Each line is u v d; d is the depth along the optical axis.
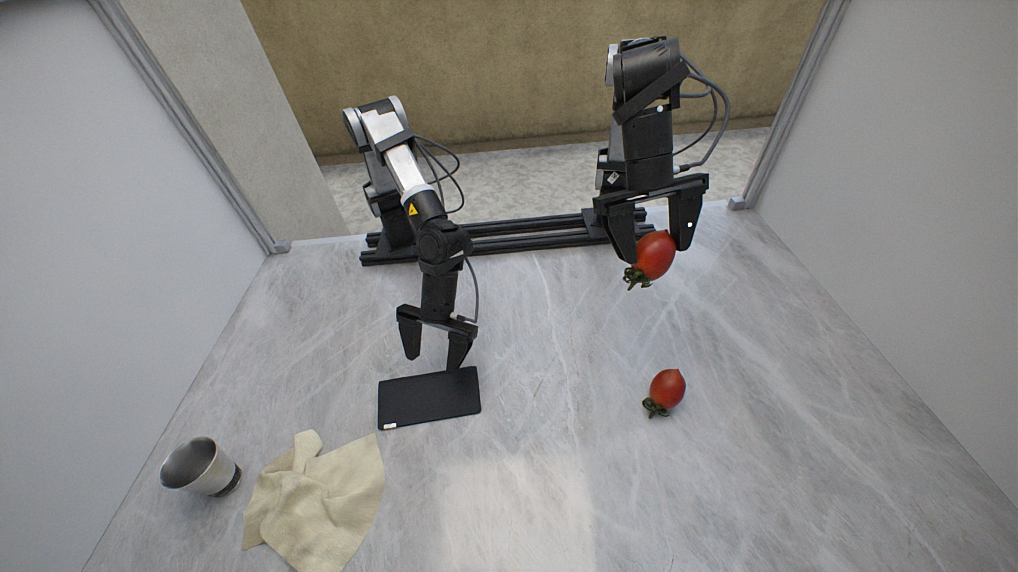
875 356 0.710
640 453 0.623
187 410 0.744
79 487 0.575
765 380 0.694
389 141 0.603
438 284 0.604
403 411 0.695
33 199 0.551
